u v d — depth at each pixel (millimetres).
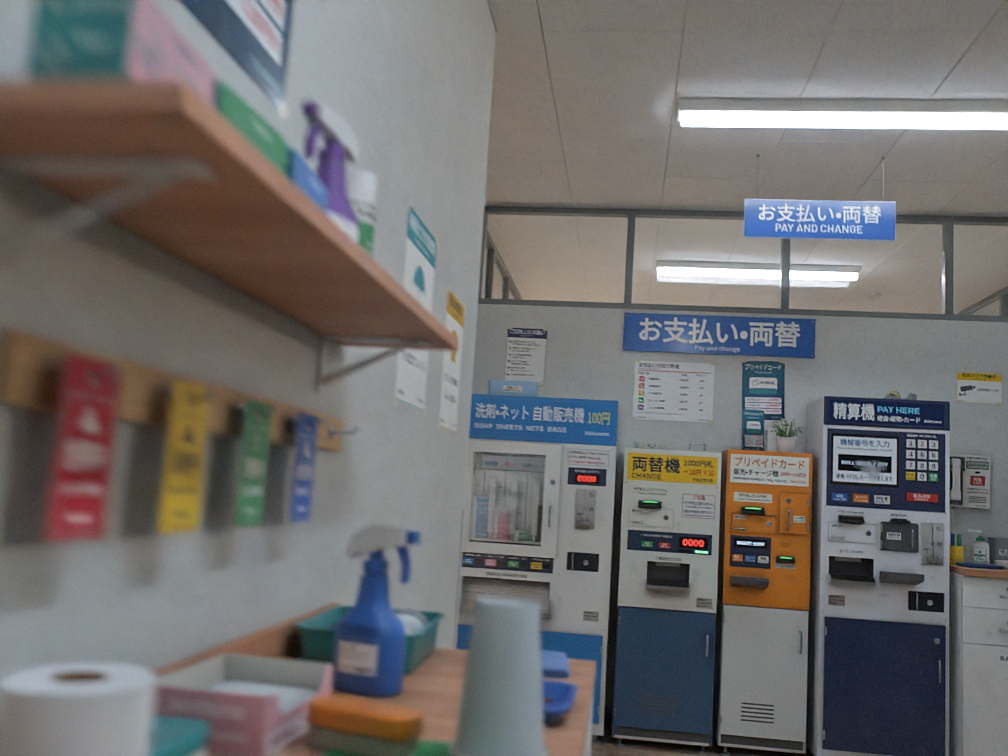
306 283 1053
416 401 2100
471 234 2713
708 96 3392
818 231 3849
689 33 2942
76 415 741
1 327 705
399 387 1938
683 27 2926
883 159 3864
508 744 835
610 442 4280
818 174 4119
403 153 1886
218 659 1048
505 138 3921
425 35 2030
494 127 3808
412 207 1982
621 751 4022
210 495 1075
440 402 2370
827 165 4004
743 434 4331
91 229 816
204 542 1065
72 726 614
